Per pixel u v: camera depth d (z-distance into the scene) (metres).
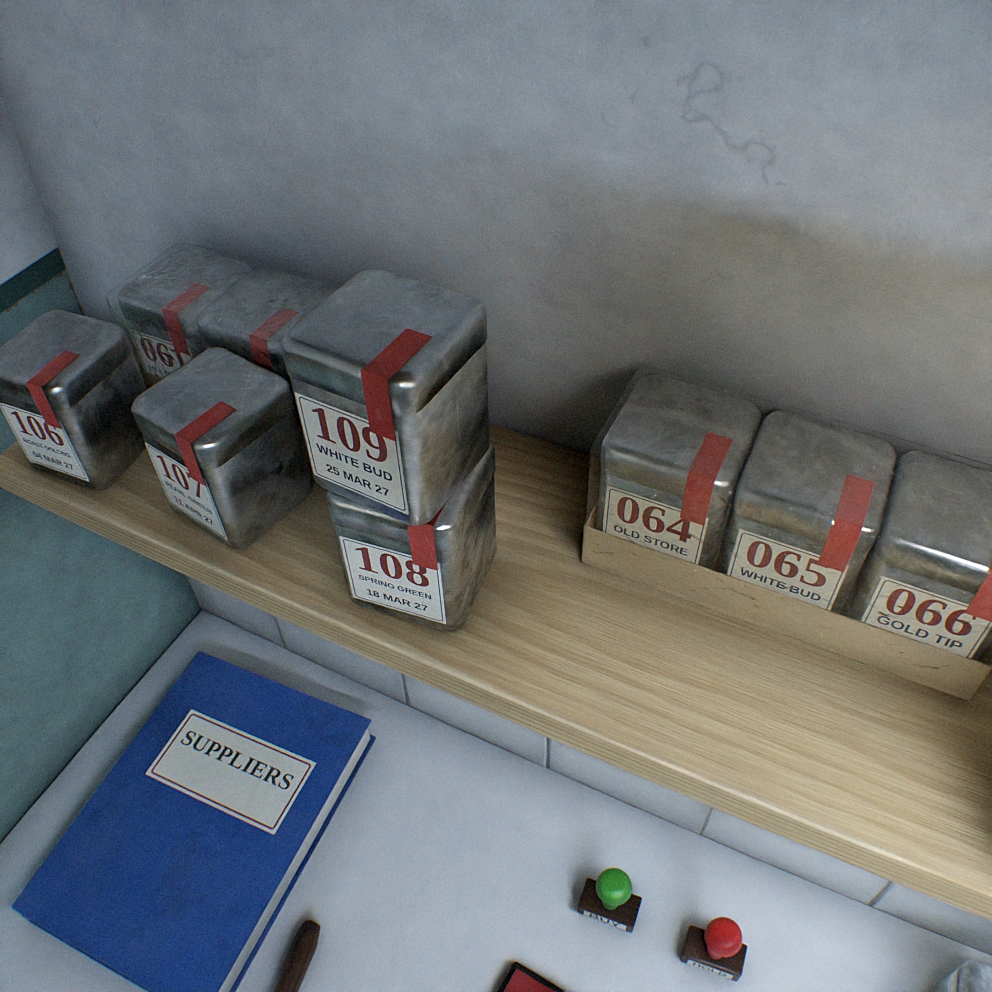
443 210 0.444
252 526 0.456
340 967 0.672
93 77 0.495
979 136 0.306
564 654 0.411
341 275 0.509
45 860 0.700
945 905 0.638
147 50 0.463
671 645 0.412
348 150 0.446
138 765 0.763
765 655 0.407
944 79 0.299
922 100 0.307
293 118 0.449
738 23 0.320
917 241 0.342
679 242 0.394
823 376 0.404
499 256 0.447
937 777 0.359
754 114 0.340
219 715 0.799
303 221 0.495
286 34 0.416
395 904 0.707
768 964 0.664
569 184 0.400
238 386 0.434
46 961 0.673
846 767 0.365
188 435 0.408
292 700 0.809
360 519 0.378
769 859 0.714
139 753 0.771
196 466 0.416
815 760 0.368
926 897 0.643
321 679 0.865
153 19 0.446
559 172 0.399
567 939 0.684
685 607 0.428
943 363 0.371
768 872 0.717
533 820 0.757
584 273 0.429
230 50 0.437
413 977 0.666
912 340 0.371
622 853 0.733
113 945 0.651
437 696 0.797
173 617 0.895
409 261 0.478
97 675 0.811
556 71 0.366
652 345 0.439
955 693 0.385
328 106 0.433
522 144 0.398
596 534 0.429
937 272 0.346
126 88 0.489
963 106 0.302
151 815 0.729
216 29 0.432
